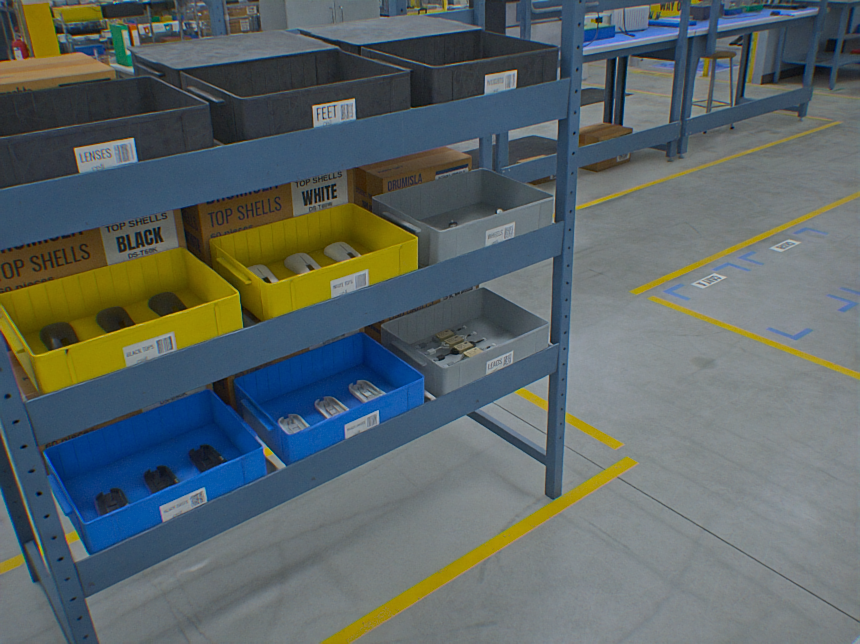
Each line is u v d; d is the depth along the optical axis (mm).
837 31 8984
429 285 1820
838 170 5467
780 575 2130
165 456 1796
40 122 1452
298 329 1630
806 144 6118
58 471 1701
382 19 2129
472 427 2816
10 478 2067
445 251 1817
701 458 2604
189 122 1343
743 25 5752
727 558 2193
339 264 1636
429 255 1840
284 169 1488
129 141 1292
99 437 1730
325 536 2334
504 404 2944
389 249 1705
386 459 2664
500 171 4744
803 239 4329
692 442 2686
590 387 3029
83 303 1613
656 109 7456
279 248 1859
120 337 1393
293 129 1473
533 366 2163
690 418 2816
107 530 1508
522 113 1823
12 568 2261
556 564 2197
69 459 1706
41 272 1540
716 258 4131
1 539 2375
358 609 2077
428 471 2596
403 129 1626
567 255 2088
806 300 3643
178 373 1491
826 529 2282
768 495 2426
